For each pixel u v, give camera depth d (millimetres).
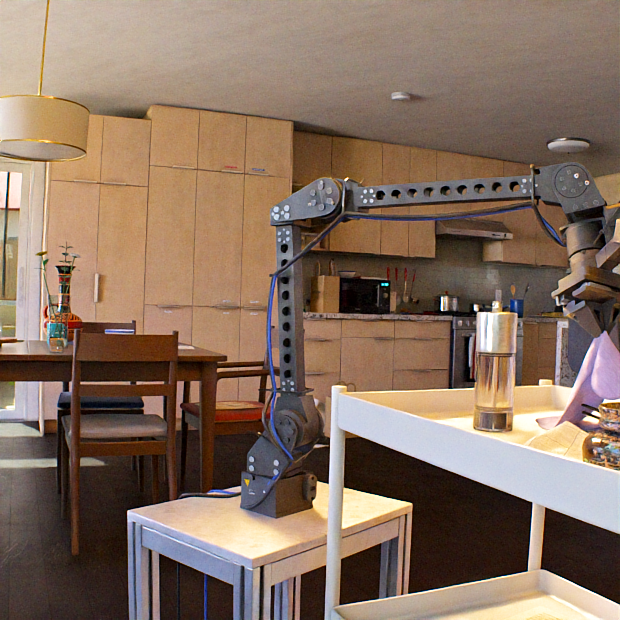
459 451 740
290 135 5505
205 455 2922
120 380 2798
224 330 5314
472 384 6109
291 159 5510
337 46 3879
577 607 1095
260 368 5426
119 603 2129
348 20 3499
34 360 2613
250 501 1211
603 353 920
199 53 4034
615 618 1016
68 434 2612
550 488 607
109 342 2573
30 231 5328
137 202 5051
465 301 6867
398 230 6202
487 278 6968
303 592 2295
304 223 1222
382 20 3481
